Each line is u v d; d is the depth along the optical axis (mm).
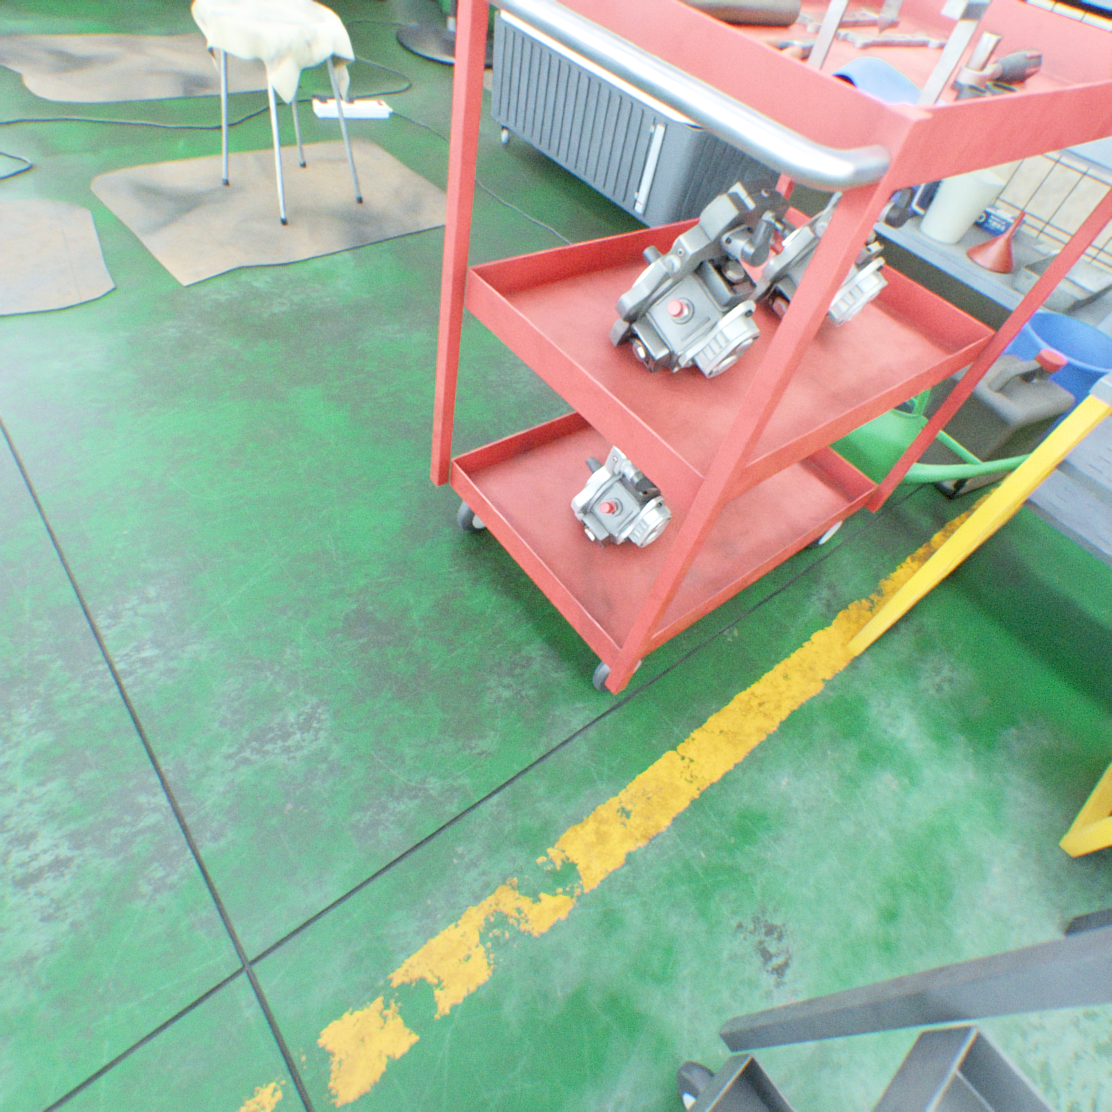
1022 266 1907
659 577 757
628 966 837
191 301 1526
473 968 806
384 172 2109
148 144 1954
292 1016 746
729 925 889
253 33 1504
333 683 1006
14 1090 675
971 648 1284
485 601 1150
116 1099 682
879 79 631
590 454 1249
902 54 785
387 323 1606
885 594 1334
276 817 873
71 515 1107
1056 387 1482
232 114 2185
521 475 1181
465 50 664
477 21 648
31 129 1880
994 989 382
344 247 1783
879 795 1050
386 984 780
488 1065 750
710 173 1916
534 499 1149
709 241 718
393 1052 742
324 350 1499
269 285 1619
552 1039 776
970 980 394
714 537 1170
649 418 802
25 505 1104
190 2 2772
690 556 711
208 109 2175
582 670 1099
